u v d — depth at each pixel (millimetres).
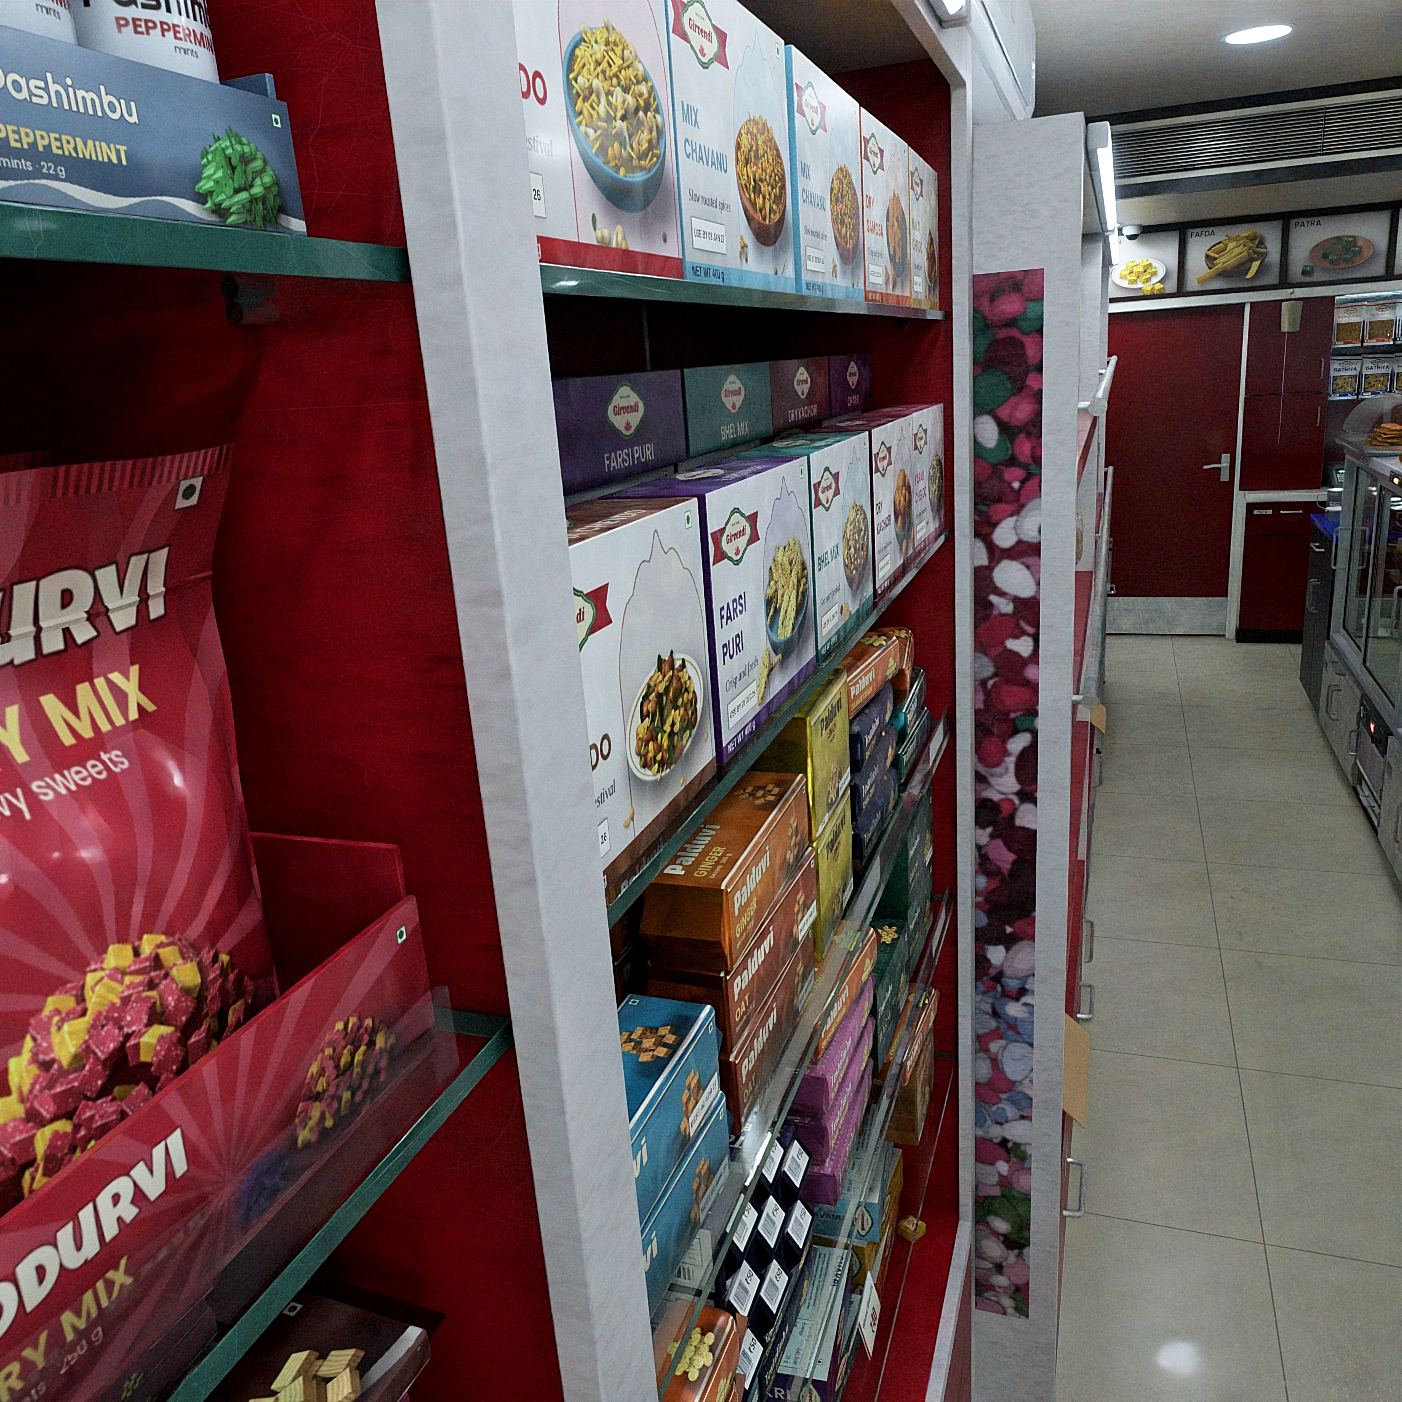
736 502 623
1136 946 3348
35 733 275
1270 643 6394
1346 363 5979
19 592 271
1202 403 6269
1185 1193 2375
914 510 1175
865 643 1108
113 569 296
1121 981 3173
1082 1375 1975
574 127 427
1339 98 4333
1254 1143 2505
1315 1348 1990
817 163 761
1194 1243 2243
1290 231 5867
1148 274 6148
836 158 811
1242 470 6245
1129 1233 2281
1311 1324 2039
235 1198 289
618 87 461
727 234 600
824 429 1002
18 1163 254
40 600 278
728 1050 691
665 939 672
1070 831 2107
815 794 862
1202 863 3834
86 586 290
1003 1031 1598
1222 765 4675
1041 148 1264
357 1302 425
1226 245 5983
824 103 774
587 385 633
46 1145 260
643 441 711
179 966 290
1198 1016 2984
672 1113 588
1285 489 6199
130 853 278
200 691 327
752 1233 768
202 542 328
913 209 1108
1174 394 6303
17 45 222
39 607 278
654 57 494
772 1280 858
